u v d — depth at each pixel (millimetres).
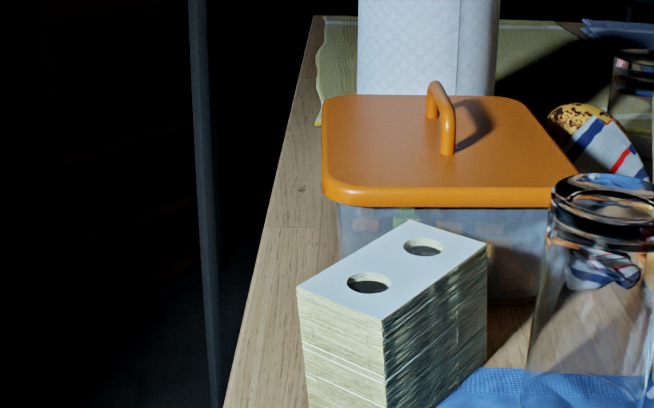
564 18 6226
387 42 676
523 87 1025
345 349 396
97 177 2373
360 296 395
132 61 4774
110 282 2181
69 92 4140
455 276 425
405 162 527
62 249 1963
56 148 1861
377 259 431
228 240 2575
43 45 1764
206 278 1567
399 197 488
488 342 494
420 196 488
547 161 531
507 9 5989
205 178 1487
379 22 676
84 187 2301
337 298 393
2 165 3176
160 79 4385
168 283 2261
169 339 2045
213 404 1684
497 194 487
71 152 1928
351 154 540
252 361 475
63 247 1956
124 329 2083
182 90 4180
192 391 1845
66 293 2120
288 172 756
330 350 403
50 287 2147
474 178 502
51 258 2304
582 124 708
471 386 450
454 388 447
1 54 5015
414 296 395
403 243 449
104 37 5738
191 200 2257
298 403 438
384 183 494
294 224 651
